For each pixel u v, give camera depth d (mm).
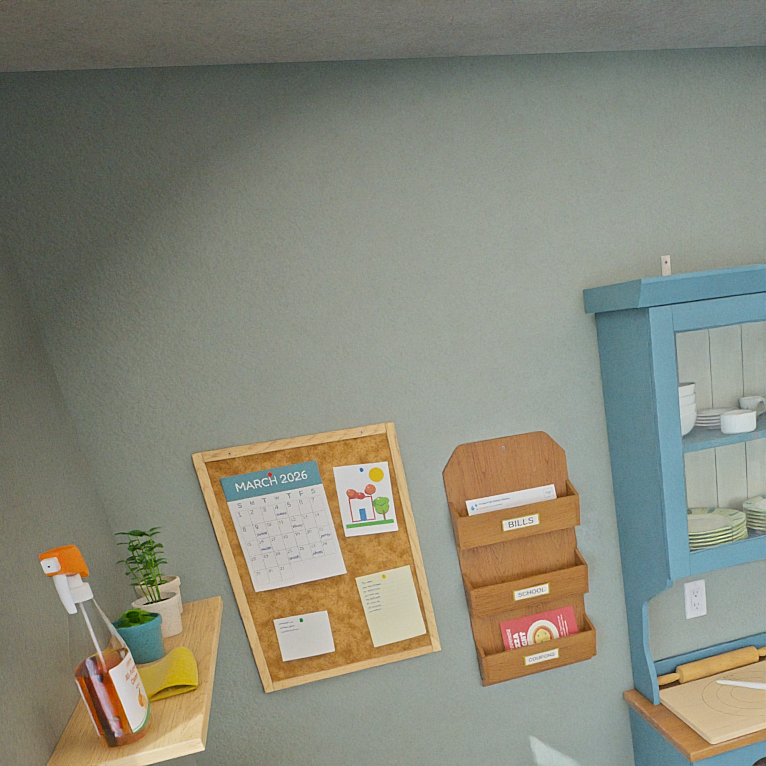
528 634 2280
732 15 1739
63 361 1709
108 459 1798
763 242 2155
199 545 1924
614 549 2310
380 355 1921
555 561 2246
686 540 2009
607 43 1815
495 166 1869
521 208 1919
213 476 1875
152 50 1514
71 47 1452
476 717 2339
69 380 1724
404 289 1890
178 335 1765
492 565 2185
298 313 1831
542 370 2066
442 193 1850
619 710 2504
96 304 1695
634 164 1974
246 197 1723
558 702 2418
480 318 1971
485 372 2018
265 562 1980
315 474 1950
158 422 1808
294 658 2072
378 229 1830
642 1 1590
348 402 1931
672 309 1797
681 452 1923
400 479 2018
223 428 1857
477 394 2030
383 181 1801
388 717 2243
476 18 1566
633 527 2169
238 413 1857
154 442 1818
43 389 1592
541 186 1918
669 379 1850
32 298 1655
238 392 1843
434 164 1825
